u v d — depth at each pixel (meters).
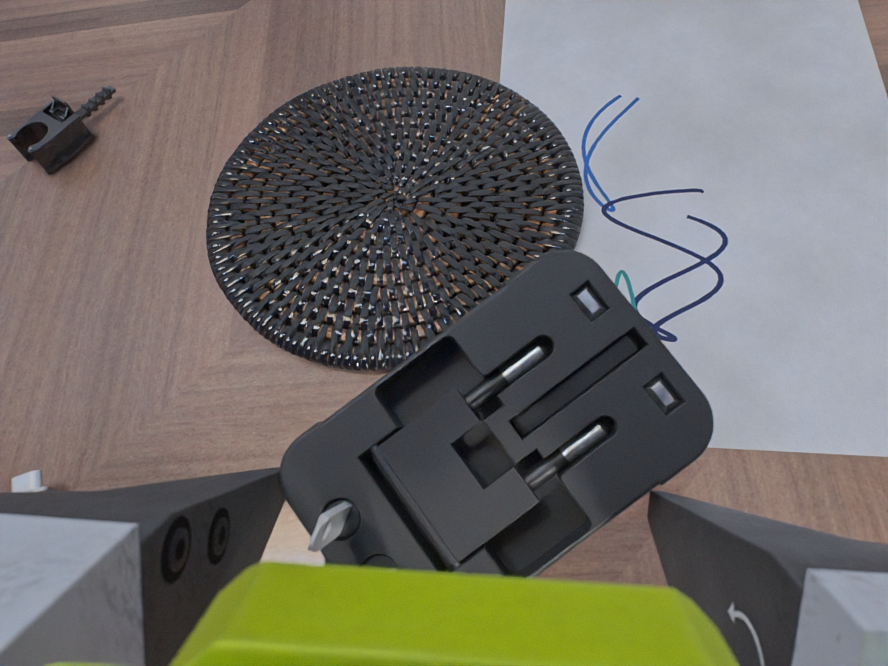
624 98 0.378
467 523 0.126
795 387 0.288
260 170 0.372
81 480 0.304
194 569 0.091
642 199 0.343
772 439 0.279
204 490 0.103
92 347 0.338
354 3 0.445
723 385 0.292
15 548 0.069
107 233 0.373
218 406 0.315
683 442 0.123
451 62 0.407
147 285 0.353
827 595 0.067
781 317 0.304
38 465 0.310
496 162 0.355
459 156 0.361
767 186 0.339
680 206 0.339
